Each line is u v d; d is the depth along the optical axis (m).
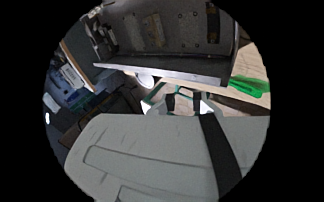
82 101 5.921
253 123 0.059
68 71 0.737
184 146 0.062
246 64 0.219
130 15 0.242
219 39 0.165
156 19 0.197
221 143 0.053
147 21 0.197
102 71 0.894
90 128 0.097
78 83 0.789
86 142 0.084
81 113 6.457
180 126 0.074
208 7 0.136
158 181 0.052
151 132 0.076
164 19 0.202
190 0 0.147
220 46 0.175
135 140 0.074
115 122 0.095
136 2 0.205
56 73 4.547
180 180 0.050
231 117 0.069
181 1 0.157
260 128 0.055
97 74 0.869
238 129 0.060
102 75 0.905
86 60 0.767
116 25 0.297
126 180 0.054
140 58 0.309
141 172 0.058
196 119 0.075
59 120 5.435
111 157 0.070
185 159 0.056
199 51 0.207
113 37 0.329
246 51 0.200
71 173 0.062
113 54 0.417
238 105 0.944
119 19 0.272
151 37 0.222
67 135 2.327
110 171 0.062
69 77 0.722
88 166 0.065
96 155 0.074
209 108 0.092
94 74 0.853
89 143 0.082
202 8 0.147
